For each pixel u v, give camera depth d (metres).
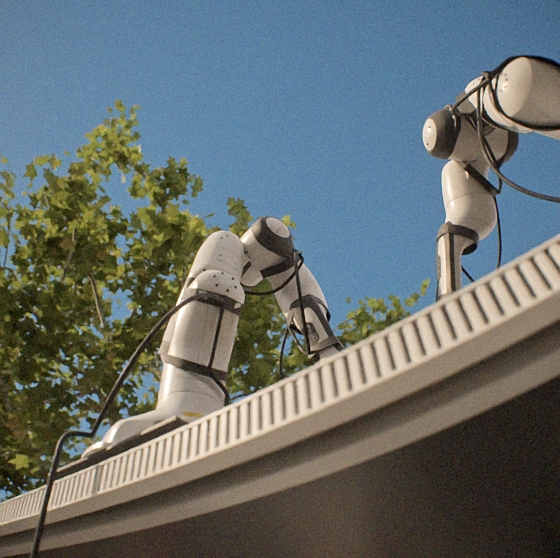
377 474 0.474
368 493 0.510
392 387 0.331
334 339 0.954
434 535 0.659
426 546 0.702
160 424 0.499
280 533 0.596
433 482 0.503
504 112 0.594
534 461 0.495
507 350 0.317
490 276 0.318
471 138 0.866
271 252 1.084
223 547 0.639
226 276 0.814
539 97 0.541
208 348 0.763
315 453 0.372
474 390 0.316
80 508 0.487
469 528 0.655
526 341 0.311
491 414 0.405
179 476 0.419
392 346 0.341
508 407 0.400
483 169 0.925
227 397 0.739
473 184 0.915
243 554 0.668
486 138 0.868
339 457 0.368
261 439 0.373
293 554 0.676
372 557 0.721
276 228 1.074
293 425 0.360
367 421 0.360
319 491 0.496
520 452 0.472
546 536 0.782
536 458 0.490
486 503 0.578
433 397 0.335
